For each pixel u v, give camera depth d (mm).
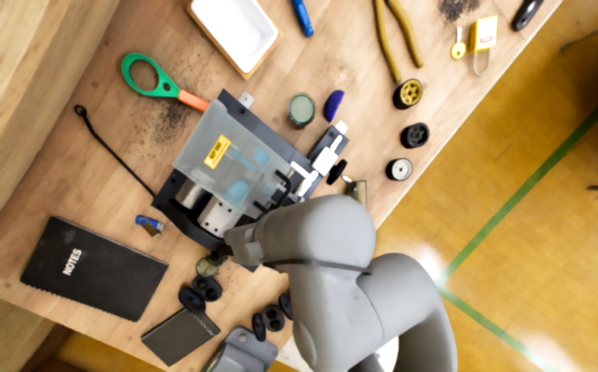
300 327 256
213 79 605
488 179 1598
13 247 651
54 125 602
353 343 245
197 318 709
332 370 250
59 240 643
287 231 252
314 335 246
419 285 275
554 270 1769
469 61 645
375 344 260
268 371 1763
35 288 675
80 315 698
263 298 731
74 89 590
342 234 238
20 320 1089
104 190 638
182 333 715
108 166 627
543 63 1486
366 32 612
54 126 604
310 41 606
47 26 255
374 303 256
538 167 1608
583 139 1595
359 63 623
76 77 578
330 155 567
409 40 613
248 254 318
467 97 661
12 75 255
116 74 591
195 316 707
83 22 529
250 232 353
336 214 235
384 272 275
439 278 1717
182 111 613
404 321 270
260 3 585
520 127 1548
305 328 252
